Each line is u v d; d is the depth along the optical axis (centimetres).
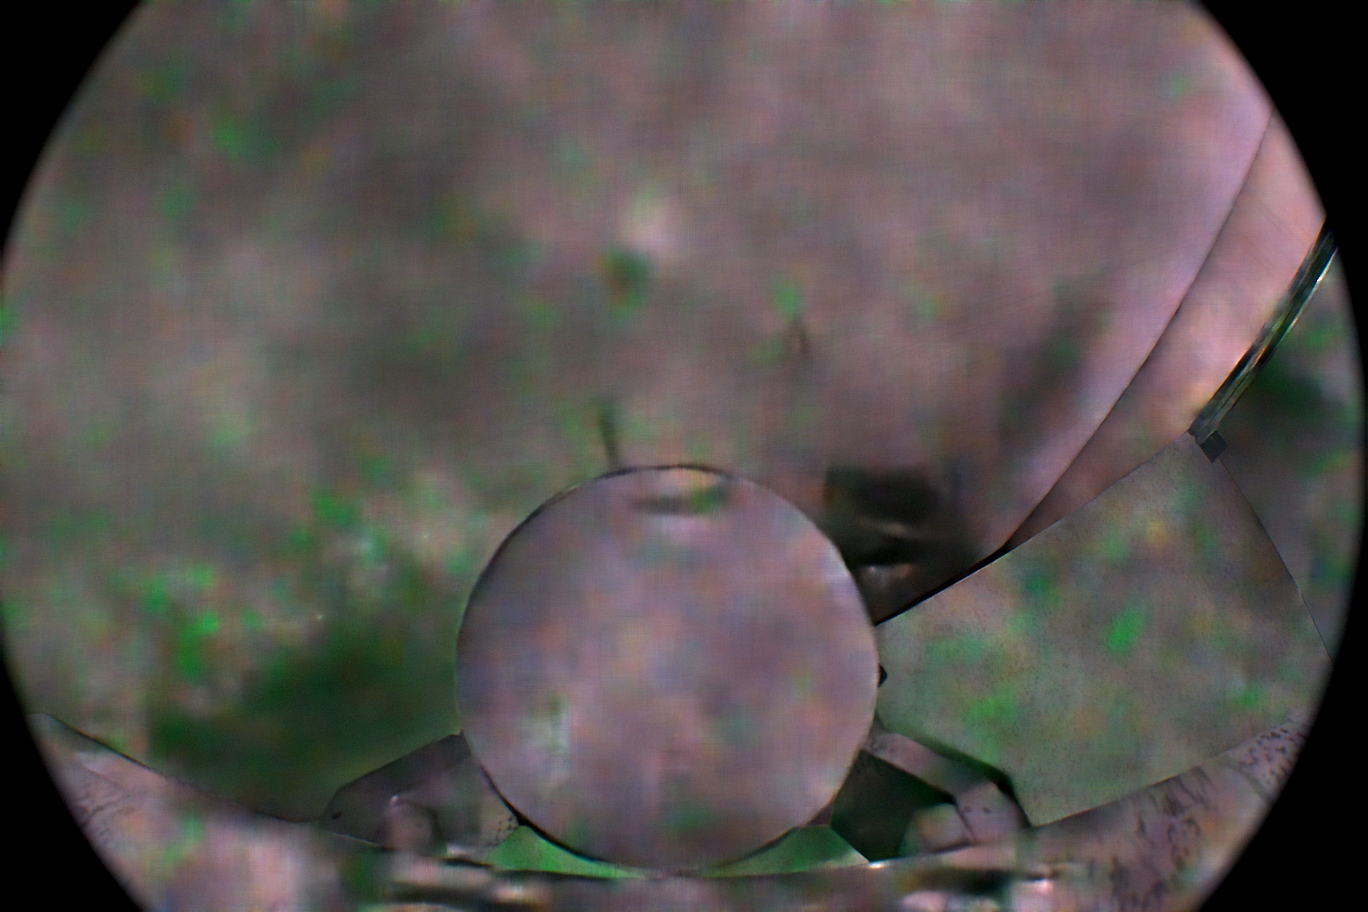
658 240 28.8
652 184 26.1
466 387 30.8
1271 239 51.5
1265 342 45.5
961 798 5.9
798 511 5.9
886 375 48.0
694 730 5.1
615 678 5.4
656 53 21.0
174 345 20.3
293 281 21.6
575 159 23.5
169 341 20.0
